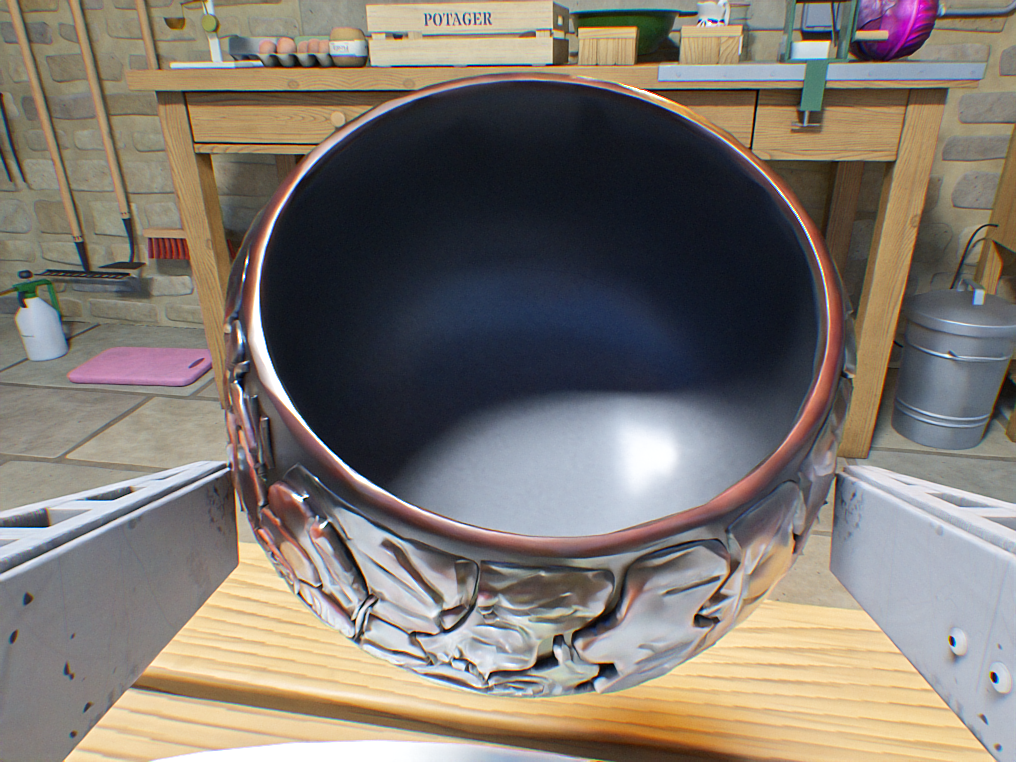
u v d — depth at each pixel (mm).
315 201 100
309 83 1584
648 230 130
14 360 2403
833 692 226
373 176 110
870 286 1592
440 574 72
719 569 75
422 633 81
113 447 1857
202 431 1931
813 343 95
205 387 2193
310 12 2137
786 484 76
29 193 2566
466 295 141
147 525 78
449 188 126
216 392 2155
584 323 142
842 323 84
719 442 127
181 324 2683
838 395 82
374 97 1613
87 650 68
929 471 1707
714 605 80
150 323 2705
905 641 80
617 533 70
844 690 226
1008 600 63
